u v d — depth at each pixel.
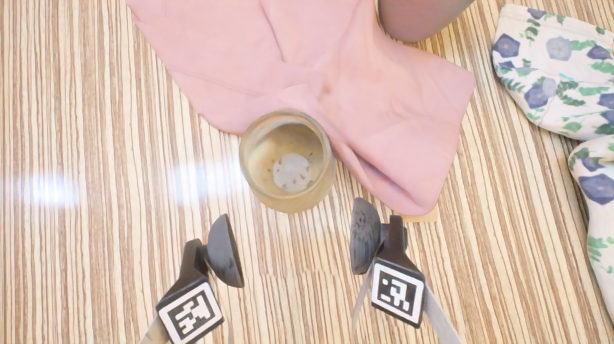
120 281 0.247
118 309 0.244
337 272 0.248
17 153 0.263
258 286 0.247
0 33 0.280
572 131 0.240
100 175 0.260
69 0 0.285
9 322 0.243
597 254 0.237
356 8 0.243
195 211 0.256
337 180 0.259
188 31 0.275
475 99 0.270
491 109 0.269
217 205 0.256
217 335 0.241
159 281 0.247
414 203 0.212
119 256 0.250
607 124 0.220
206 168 0.261
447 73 0.271
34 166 0.262
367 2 0.242
